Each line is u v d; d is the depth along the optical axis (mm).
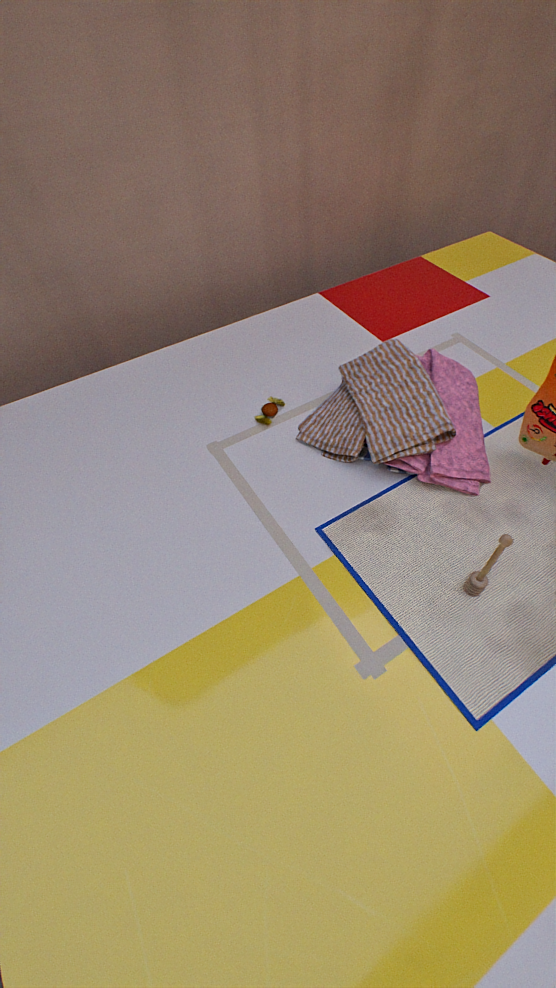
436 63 788
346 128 776
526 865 343
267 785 377
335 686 424
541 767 382
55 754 394
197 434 630
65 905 334
